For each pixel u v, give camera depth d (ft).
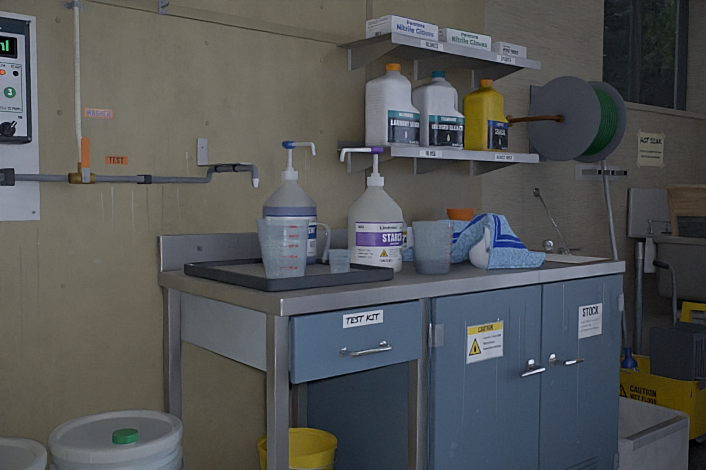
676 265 10.981
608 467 7.671
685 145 12.694
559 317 6.948
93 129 5.979
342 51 7.628
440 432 5.934
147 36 6.239
